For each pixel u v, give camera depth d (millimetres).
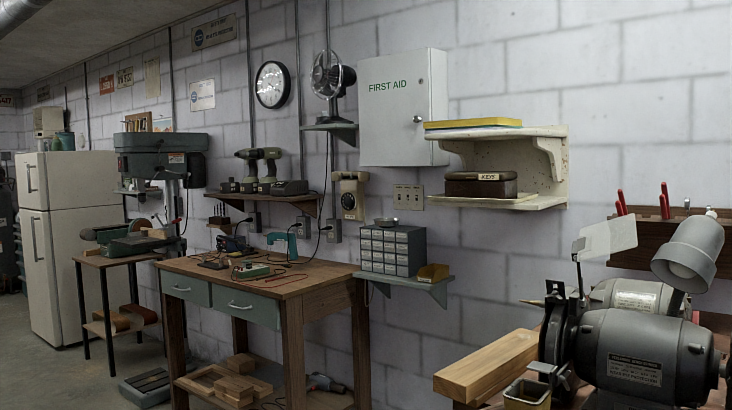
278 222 2715
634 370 779
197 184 3015
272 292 1916
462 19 1900
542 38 1709
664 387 753
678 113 1460
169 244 2922
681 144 1463
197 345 3404
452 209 2005
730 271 1190
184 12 2958
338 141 2376
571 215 1699
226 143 2967
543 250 1774
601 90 1599
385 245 2057
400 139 1959
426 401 2170
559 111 1695
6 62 4054
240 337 2929
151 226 3476
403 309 2210
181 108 3267
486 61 1853
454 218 2002
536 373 1093
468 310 1996
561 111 1690
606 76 1585
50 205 3476
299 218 2540
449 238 2025
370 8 2182
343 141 2355
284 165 2642
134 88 3684
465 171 1694
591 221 1657
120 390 2850
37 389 2928
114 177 3839
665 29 1460
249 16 2729
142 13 2931
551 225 1748
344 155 2358
